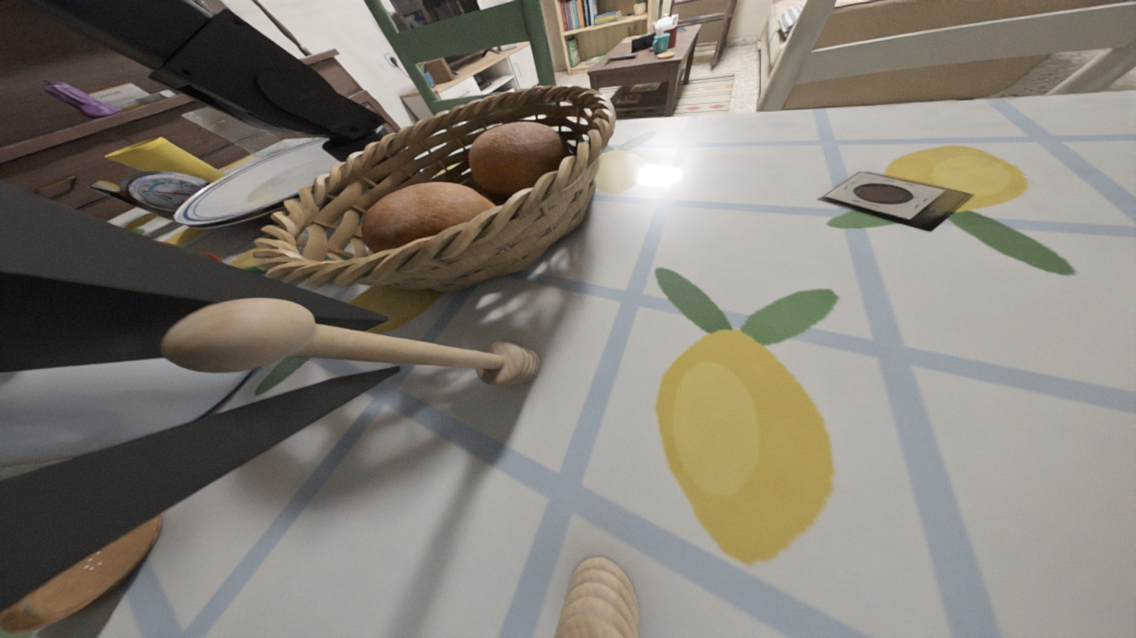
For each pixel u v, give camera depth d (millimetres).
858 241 127
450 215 135
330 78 1267
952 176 142
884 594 63
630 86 1993
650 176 199
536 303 141
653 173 201
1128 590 57
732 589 67
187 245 287
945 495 71
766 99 389
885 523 70
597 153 120
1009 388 82
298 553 90
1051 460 71
